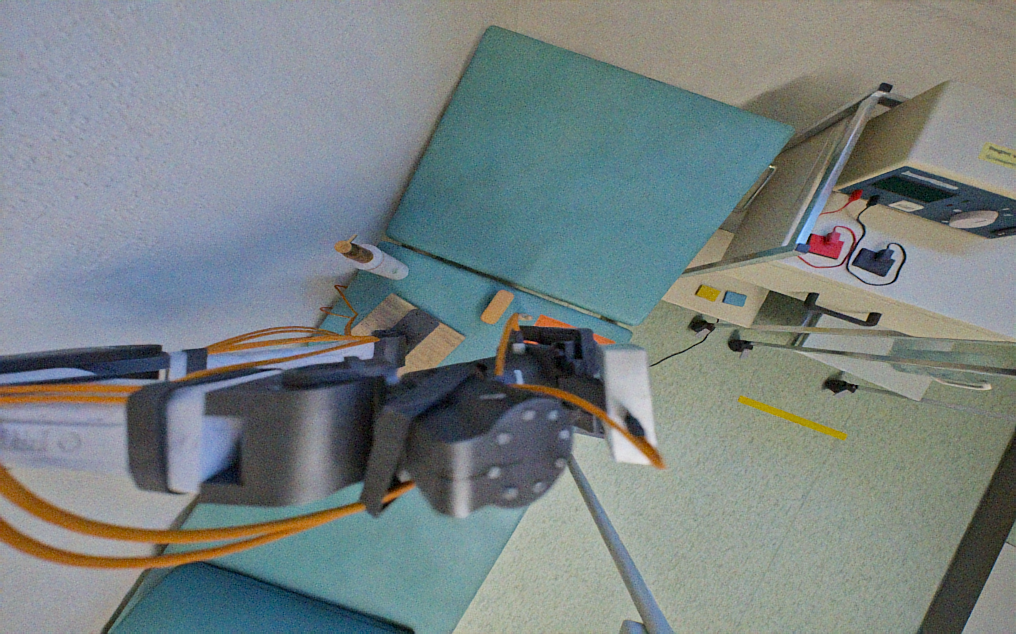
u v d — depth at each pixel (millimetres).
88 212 229
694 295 945
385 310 560
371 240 637
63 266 234
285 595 516
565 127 507
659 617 366
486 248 566
